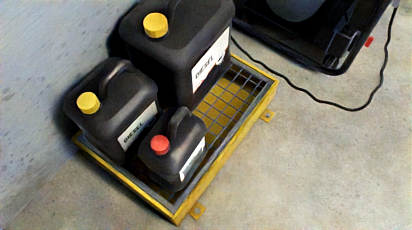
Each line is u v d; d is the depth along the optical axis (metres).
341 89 1.401
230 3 1.030
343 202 1.210
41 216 1.208
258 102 1.242
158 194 1.108
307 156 1.284
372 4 1.055
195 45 0.966
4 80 0.854
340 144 1.301
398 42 1.494
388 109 1.359
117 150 1.042
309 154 1.287
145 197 1.101
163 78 1.065
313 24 1.433
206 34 0.983
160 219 1.197
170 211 1.082
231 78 1.421
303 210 1.201
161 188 1.120
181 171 0.977
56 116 1.095
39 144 1.102
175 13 1.008
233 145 1.214
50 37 0.900
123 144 1.035
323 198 1.217
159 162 0.927
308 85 1.412
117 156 1.081
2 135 0.949
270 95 1.285
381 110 1.358
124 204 1.221
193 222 1.190
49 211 1.215
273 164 1.273
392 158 1.274
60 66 0.988
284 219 1.189
